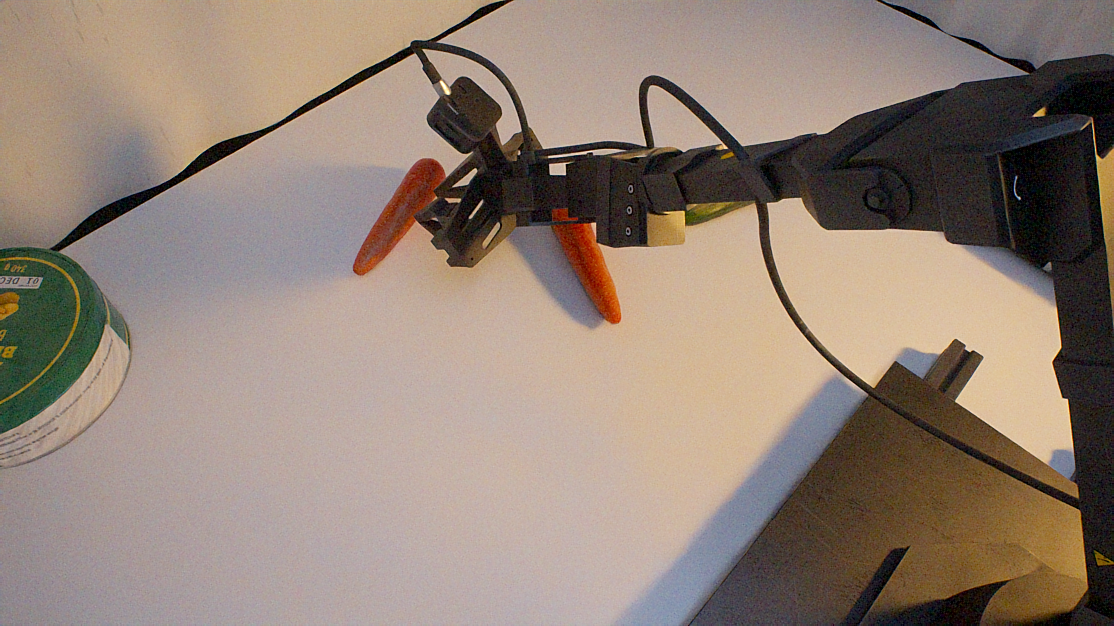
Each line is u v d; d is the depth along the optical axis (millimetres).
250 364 640
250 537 548
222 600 520
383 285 696
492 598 528
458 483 580
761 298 699
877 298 703
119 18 643
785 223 760
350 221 744
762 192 375
